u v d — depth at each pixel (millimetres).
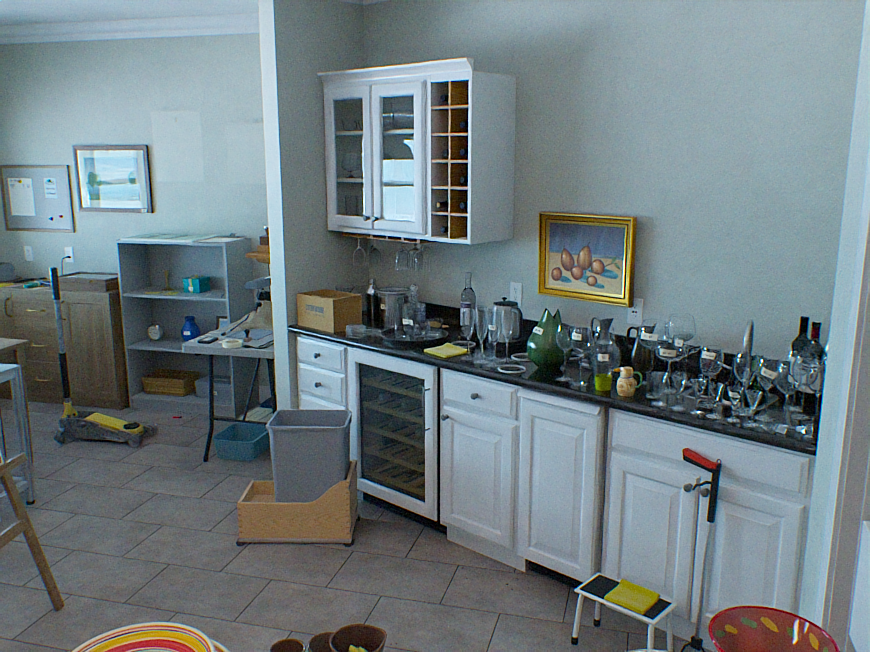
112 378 5722
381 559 3672
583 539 3207
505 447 3425
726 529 2804
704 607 2911
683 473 2888
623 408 2969
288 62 4041
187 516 4107
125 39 5634
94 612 3252
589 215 3557
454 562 3645
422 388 3633
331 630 3128
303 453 3741
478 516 3600
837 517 2283
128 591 3407
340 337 4010
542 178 3754
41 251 6196
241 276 5584
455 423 3609
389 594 3382
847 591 2314
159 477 4598
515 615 3231
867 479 2224
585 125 3557
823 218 2959
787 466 2623
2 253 6296
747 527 2751
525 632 3114
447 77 3619
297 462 3753
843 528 2280
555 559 3320
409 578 3509
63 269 6178
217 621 3189
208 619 3203
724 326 3280
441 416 3613
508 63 3777
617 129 3457
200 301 5882
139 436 5076
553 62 3614
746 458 2712
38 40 5803
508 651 2996
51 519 4075
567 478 3212
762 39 3000
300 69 4101
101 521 4052
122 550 3757
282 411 3949
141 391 5928
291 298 4274
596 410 3057
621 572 3138
